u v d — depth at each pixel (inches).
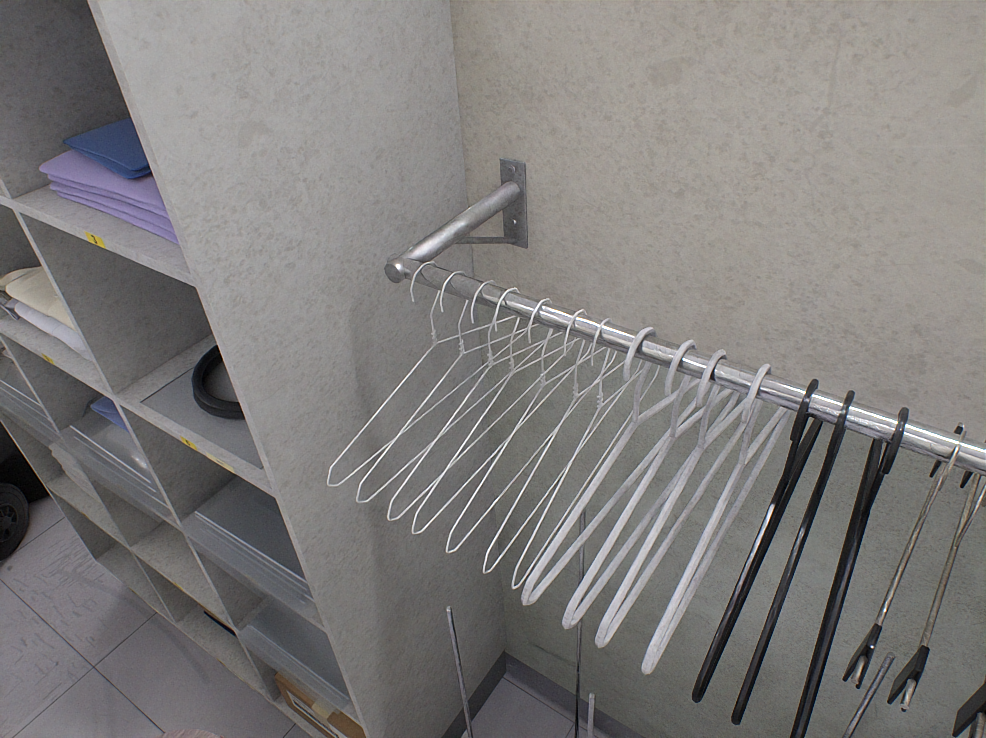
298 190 30.92
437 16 34.56
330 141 31.52
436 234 34.40
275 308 32.01
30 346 48.45
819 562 41.22
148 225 31.54
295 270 32.26
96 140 33.95
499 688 74.08
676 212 34.14
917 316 30.25
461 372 47.21
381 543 45.83
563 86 33.92
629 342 27.19
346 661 46.96
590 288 39.84
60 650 80.42
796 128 28.91
